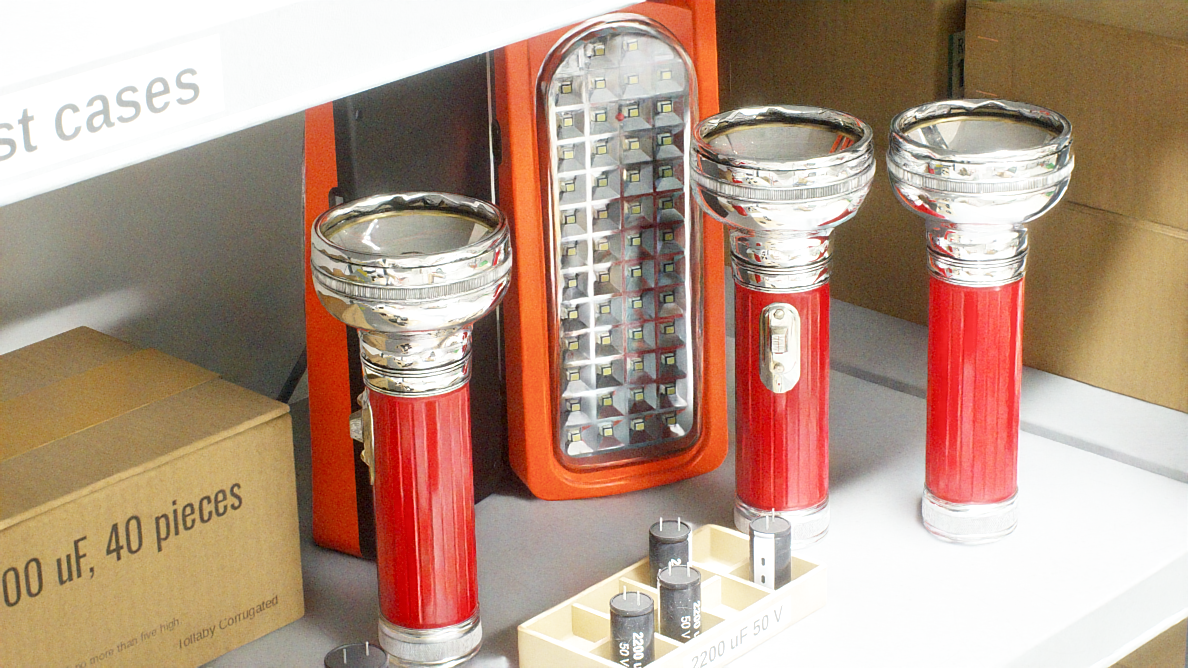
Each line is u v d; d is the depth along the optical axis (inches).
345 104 48.10
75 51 31.23
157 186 55.55
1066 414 56.79
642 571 49.71
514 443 53.92
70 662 46.05
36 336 54.30
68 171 31.16
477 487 53.48
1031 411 56.96
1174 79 54.61
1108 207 56.48
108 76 31.30
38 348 50.73
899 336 60.64
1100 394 57.64
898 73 59.56
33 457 46.53
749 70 62.44
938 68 58.96
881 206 60.91
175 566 47.20
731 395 58.02
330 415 50.60
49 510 45.08
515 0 35.61
